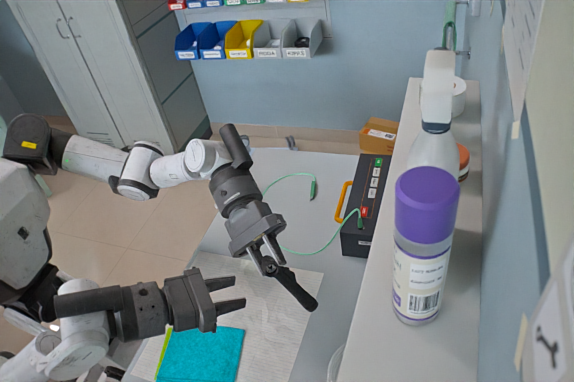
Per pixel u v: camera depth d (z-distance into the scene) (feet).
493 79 1.966
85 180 9.515
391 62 7.479
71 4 6.900
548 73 0.883
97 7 6.785
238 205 2.569
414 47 7.146
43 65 8.176
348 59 7.710
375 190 3.432
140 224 8.111
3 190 2.653
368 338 1.587
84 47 7.498
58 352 1.827
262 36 7.462
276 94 8.764
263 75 8.537
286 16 7.453
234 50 7.315
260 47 7.436
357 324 1.639
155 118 8.212
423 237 1.232
